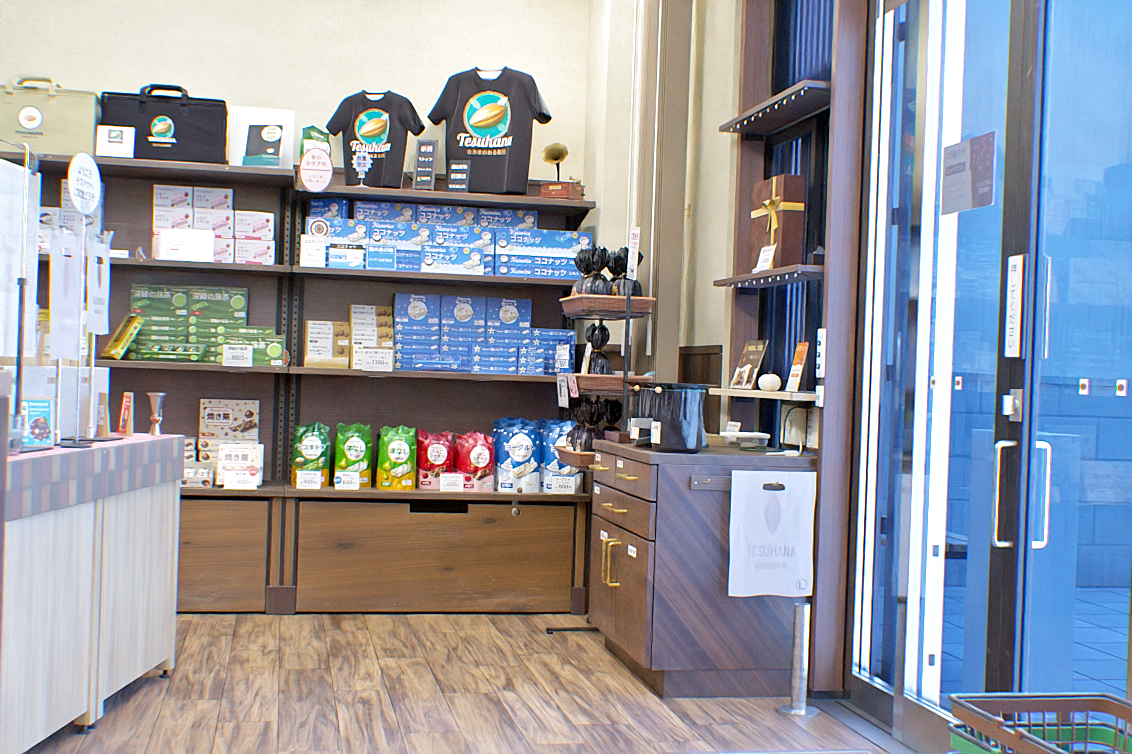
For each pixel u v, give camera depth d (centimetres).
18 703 300.4
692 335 532.5
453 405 565.9
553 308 573.4
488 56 568.6
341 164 557.8
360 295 558.0
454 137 551.4
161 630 398.3
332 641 468.4
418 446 548.0
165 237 518.7
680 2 495.8
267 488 515.1
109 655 356.1
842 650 408.6
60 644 323.0
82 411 383.7
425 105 563.9
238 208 548.3
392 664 435.5
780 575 405.0
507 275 534.8
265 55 551.4
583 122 576.7
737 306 490.6
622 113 542.1
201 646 452.6
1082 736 250.0
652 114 512.5
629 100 542.5
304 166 517.0
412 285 562.0
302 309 552.6
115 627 359.8
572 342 557.7
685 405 404.9
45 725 315.8
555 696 400.1
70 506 326.1
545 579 534.1
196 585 508.9
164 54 543.9
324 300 555.3
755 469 407.1
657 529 401.6
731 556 402.1
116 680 362.0
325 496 514.8
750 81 490.4
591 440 482.9
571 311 495.5
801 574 406.1
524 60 571.6
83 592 336.4
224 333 521.4
